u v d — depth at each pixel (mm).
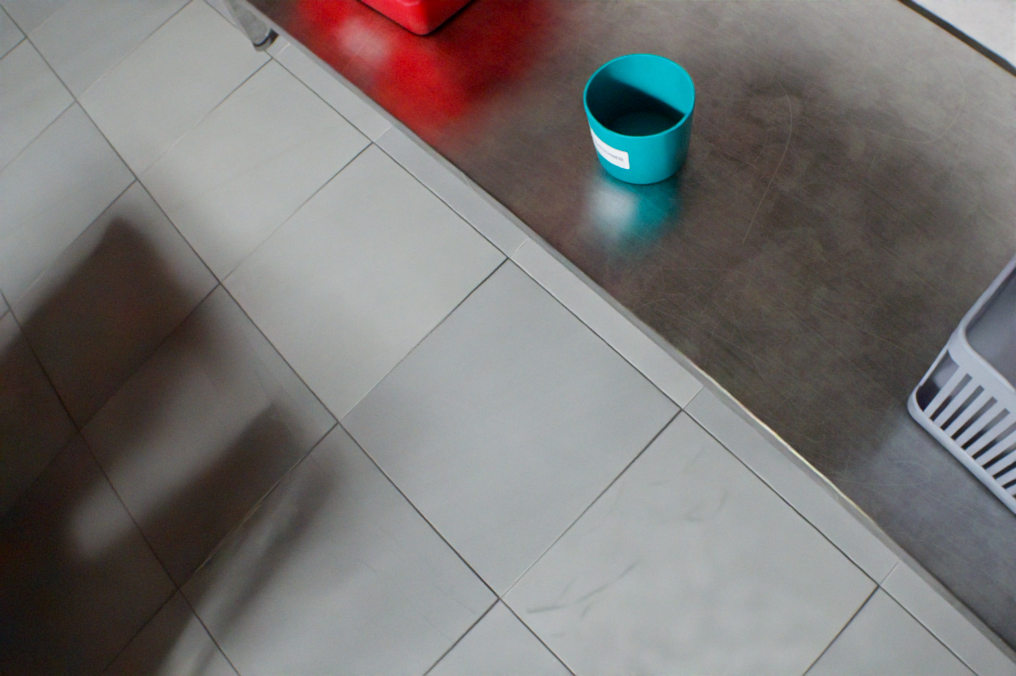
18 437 986
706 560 844
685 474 878
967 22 824
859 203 745
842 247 731
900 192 745
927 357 687
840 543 835
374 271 1005
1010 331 682
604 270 746
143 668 860
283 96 1132
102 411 984
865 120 777
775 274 728
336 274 1010
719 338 712
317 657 848
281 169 1082
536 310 962
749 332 711
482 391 934
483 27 871
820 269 725
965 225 727
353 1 914
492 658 832
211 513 918
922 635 792
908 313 702
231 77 1163
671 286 734
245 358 984
